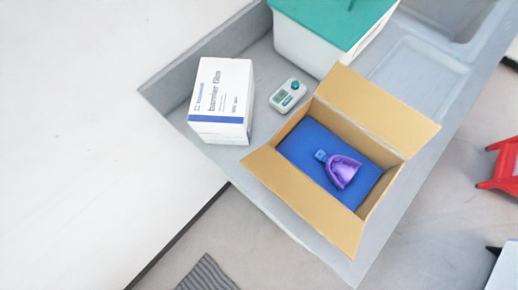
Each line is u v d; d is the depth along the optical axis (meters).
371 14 0.402
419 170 0.424
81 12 0.260
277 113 0.465
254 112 0.466
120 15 0.293
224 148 0.436
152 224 0.814
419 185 0.414
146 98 0.391
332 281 1.148
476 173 1.366
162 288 1.128
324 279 1.151
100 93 0.341
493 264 1.186
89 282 0.724
